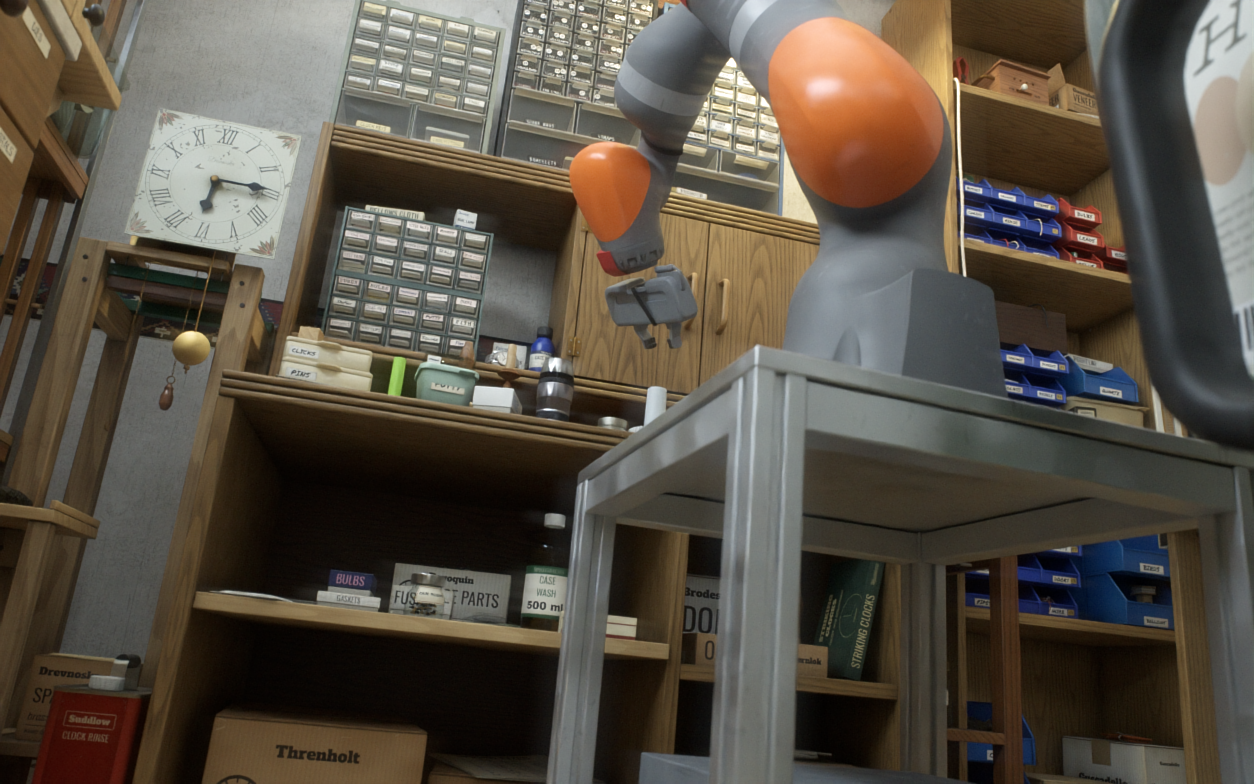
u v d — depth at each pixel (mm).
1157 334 423
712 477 939
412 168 1767
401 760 1280
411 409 1276
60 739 1073
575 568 982
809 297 894
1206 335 419
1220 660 707
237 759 1215
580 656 952
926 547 1099
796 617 574
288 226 1962
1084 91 2195
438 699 1754
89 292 1398
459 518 1855
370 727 1280
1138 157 454
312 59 2079
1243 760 682
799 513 593
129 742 1094
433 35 1857
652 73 1256
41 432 1330
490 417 1303
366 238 1707
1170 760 1775
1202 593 1503
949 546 1057
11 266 1498
